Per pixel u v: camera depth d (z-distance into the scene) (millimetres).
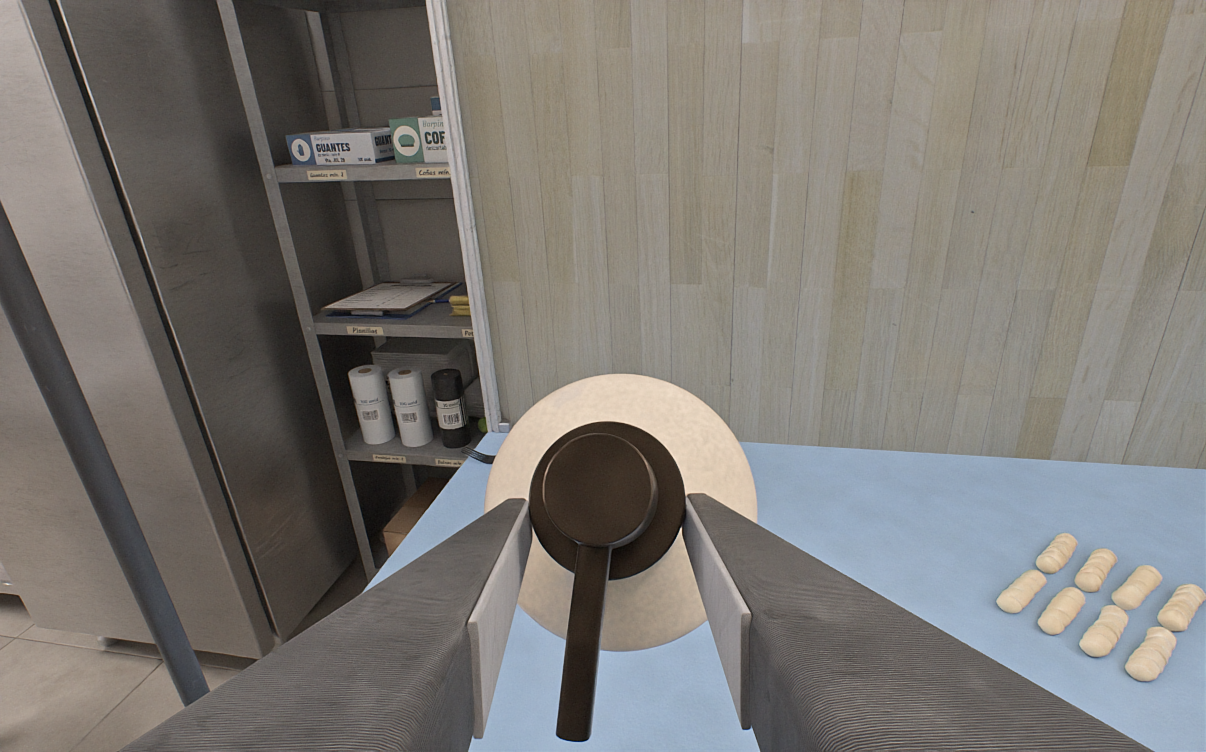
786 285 934
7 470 1498
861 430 1004
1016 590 697
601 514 107
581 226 958
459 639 73
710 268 946
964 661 63
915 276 894
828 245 899
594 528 106
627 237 951
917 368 946
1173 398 893
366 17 1644
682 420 156
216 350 1426
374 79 1705
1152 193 798
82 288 1233
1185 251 817
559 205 951
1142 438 924
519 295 1024
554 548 126
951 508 868
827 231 892
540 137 916
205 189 1379
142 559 432
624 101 874
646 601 145
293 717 56
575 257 980
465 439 1731
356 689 60
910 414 978
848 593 80
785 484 937
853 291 919
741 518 115
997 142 808
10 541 1609
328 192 1778
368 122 1756
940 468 957
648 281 973
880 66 799
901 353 942
